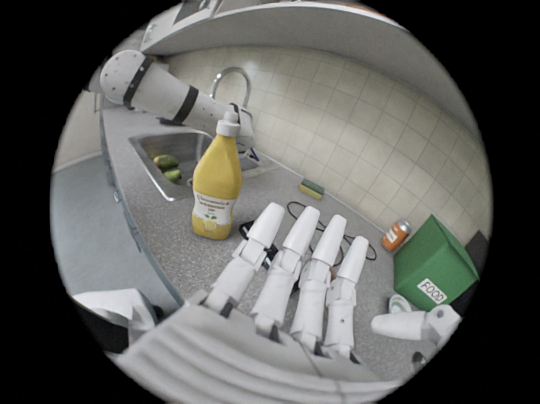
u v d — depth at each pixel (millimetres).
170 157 674
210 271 240
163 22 414
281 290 65
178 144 713
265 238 79
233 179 221
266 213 85
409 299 294
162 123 734
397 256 414
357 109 471
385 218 545
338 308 68
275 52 530
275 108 647
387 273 370
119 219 1080
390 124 425
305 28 302
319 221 458
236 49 613
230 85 725
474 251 239
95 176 1275
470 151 253
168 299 822
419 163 407
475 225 292
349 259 87
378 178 518
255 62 599
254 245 79
